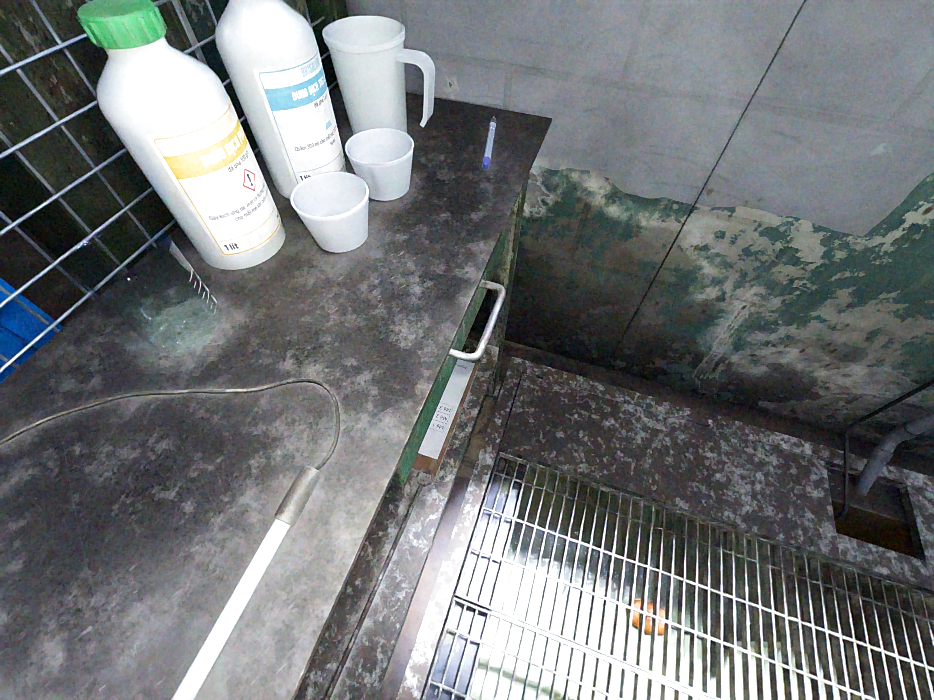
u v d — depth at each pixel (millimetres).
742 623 958
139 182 959
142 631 264
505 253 855
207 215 385
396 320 410
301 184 442
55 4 738
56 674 251
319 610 271
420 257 461
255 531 298
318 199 465
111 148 885
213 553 290
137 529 298
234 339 394
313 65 417
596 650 911
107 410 351
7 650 257
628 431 1206
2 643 259
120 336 395
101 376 370
